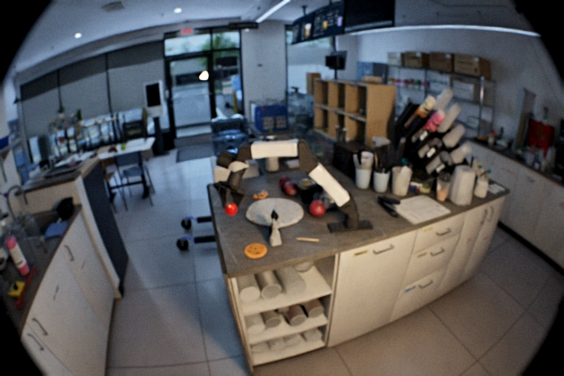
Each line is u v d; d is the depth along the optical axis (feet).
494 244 7.594
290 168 6.390
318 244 3.669
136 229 9.518
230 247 3.658
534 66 6.764
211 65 17.838
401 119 5.575
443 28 11.446
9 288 2.261
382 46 17.296
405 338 5.052
